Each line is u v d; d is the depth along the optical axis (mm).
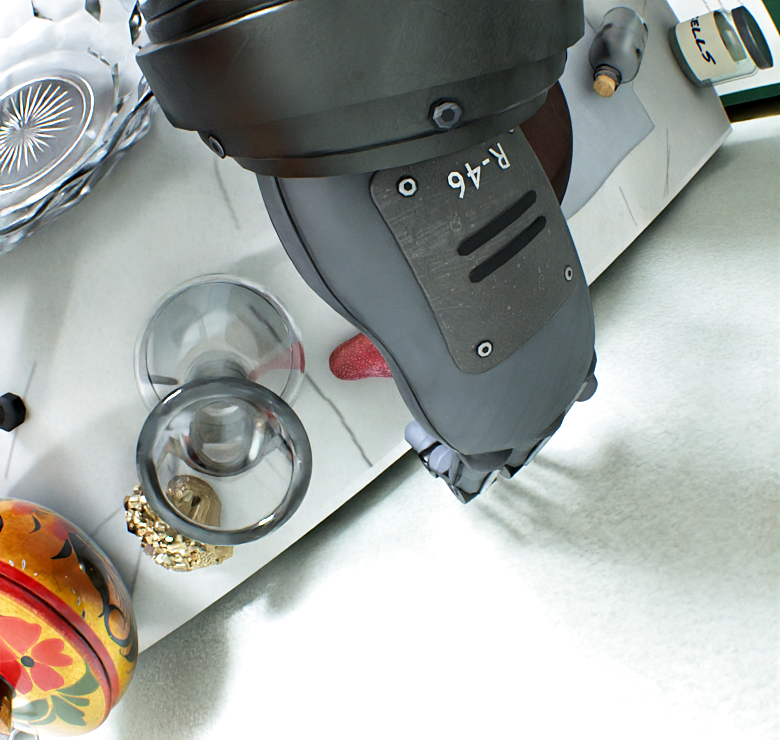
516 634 126
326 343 212
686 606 94
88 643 119
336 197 60
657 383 182
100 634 126
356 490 229
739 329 165
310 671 158
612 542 133
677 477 135
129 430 185
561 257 77
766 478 104
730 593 86
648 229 319
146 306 181
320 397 215
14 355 160
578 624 115
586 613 117
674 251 264
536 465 193
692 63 270
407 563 189
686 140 296
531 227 70
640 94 269
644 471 149
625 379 200
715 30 222
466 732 102
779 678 53
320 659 162
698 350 177
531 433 94
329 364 204
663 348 197
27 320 160
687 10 329
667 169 287
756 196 239
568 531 151
